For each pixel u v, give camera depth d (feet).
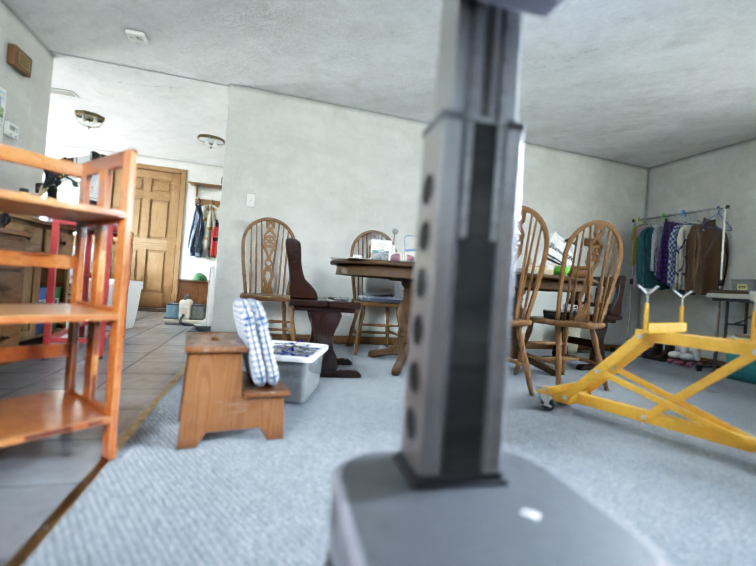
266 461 4.149
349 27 8.456
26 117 9.529
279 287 11.837
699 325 13.580
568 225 14.795
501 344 2.316
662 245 13.487
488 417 2.299
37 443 4.150
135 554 2.655
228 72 10.729
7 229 5.991
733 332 12.567
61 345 4.522
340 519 1.905
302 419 5.468
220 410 4.433
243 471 3.901
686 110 10.929
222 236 11.368
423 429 2.206
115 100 12.839
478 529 1.844
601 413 6.790
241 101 11.471
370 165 12.593
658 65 8.962
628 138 13.124
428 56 9.315
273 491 3.578
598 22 7.720
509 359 8.362
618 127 12.350
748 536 3.377
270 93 11.699
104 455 3.935
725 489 4.238
